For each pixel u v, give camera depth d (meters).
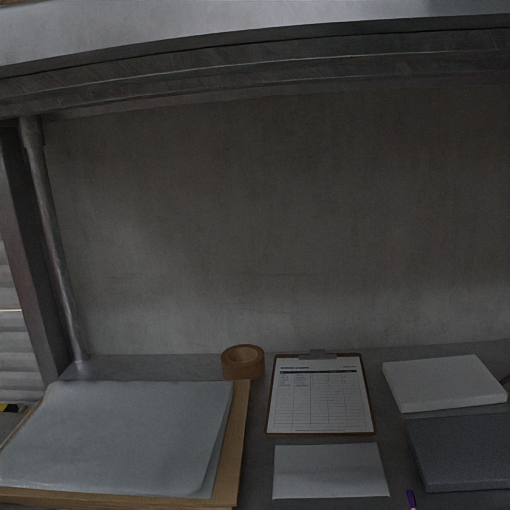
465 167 0.998
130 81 0.510
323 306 1.151
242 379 0.979
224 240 1.113
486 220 1.035
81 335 1.155
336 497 0.669
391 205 1.046
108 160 1.069
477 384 0.876
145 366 1.124
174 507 0.648
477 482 0.636
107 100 0.733
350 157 1.017
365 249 1.089
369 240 1.080
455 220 1.043
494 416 0.773
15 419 1.234
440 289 1.106
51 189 1.107
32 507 0.682
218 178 1.062
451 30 0.438
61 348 1.227
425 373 0.940
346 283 1.124
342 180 1.037
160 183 1.078
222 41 0.439
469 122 0.963
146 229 1.122
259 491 0.696
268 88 0.965
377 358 1.068
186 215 1.100
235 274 1.142
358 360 1.061
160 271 1.158
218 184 1.067
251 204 1.076
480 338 1.143
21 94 0.497
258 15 0.260
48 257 1.167
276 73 0.695
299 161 1.031
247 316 1.180
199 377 1.056
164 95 0.765
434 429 0.762
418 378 0.925
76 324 1.138
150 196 1.091
